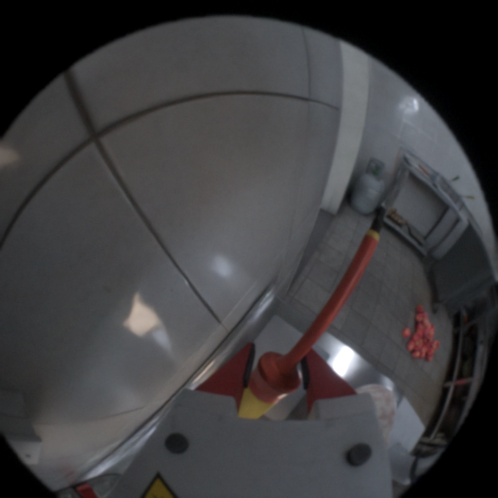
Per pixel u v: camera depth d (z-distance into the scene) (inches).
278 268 14.06
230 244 5.42
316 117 4.10
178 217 3.13
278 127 3.31
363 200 44.04
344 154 30.41
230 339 12.67
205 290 5.88
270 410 11.40
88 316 2.49
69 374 2.40
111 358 3.60
